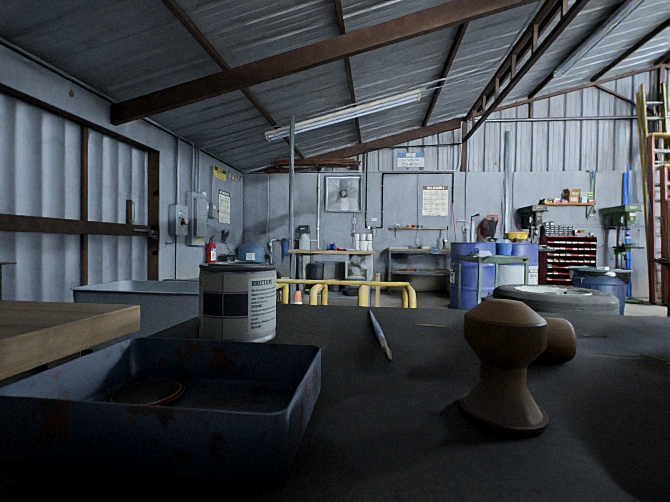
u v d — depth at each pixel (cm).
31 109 297.4
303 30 329.1
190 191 520.5
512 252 443.4
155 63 326.4
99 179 371.2
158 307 170.4
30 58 280.6
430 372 25.1
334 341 32.8
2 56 258.2
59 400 13.7
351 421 17.9
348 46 334.7
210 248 561.8
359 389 22.0
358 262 652.7
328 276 708.3
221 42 318.7
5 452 13.9
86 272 351.9
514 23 402.1
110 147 385.7
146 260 450.0
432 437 16.5
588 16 424.8
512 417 17.3
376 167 707.0
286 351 21.7
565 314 47.6
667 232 572.4
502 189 668.6
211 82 350.3
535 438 16.7
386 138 692.5
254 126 522.7
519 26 411.2
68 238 335.8
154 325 171.5
